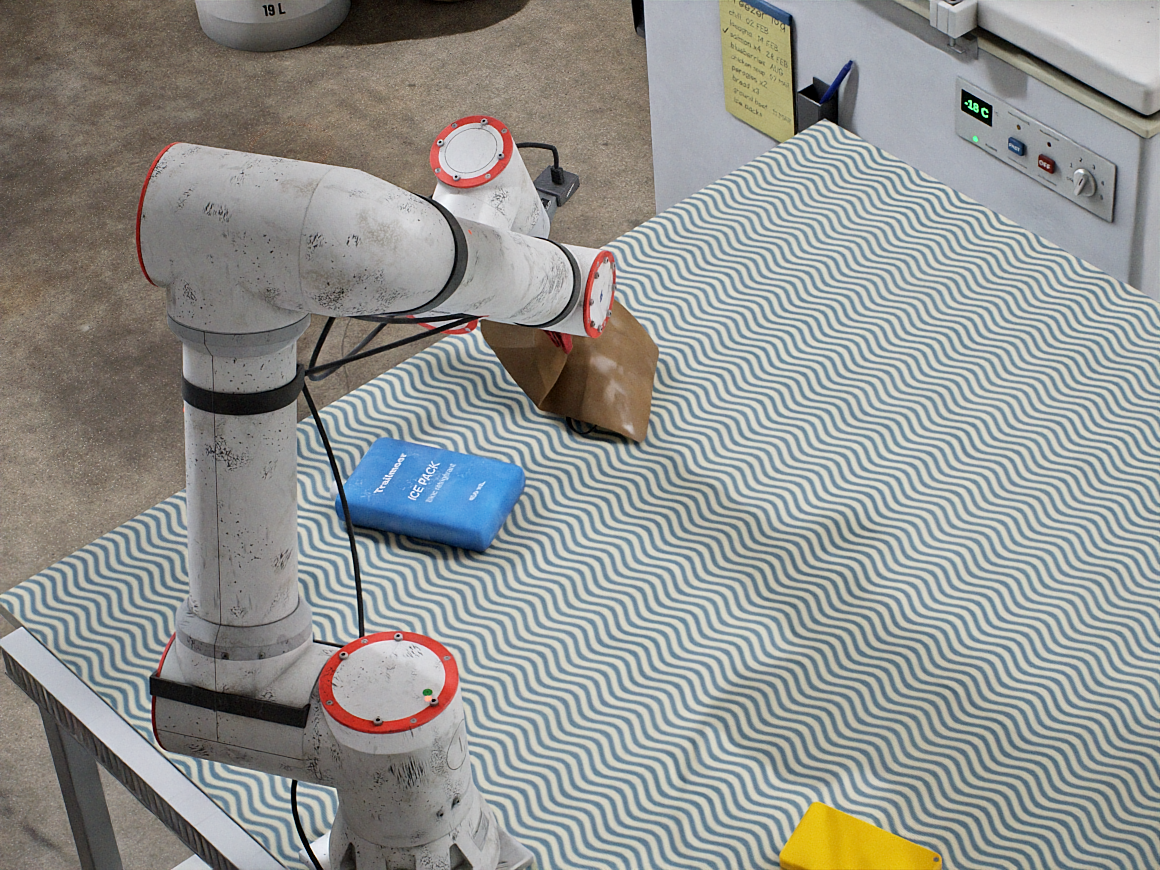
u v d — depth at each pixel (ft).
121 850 11.442
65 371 13.843
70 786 9.645
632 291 10.203
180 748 7.946
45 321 14.160
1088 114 10.372
